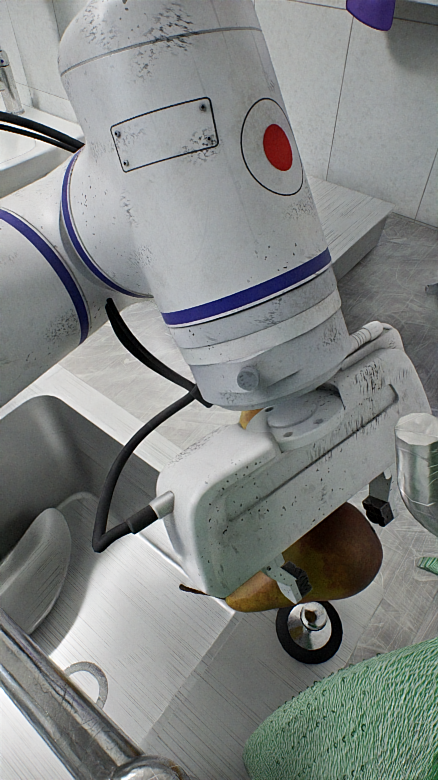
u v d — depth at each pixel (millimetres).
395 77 812
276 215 224
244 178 215
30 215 276
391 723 146
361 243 792
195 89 202
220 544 264
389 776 134
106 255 267
